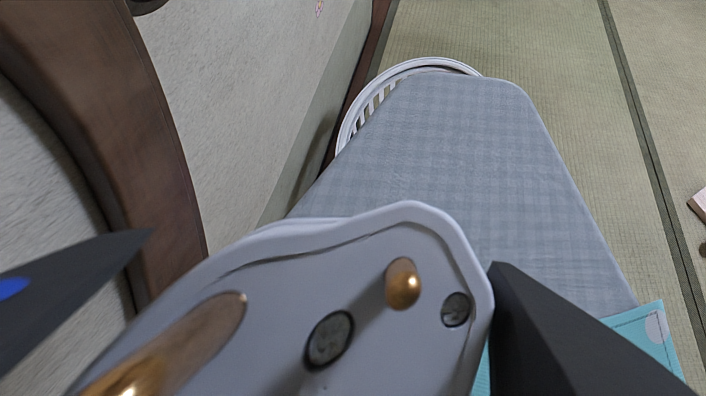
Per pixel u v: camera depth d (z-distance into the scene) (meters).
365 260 0.074
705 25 2.136
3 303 0.058
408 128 0.320
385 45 1.429
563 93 1.491
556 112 1.416
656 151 1.412
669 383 0.068
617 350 0.071
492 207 0.292
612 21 1.924
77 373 0.382
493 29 1.647
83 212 0.308
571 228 0.296
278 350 0.068
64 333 0.349
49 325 0.060
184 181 0.367
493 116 0.350
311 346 0.069
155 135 0.318
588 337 0.072
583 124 1.410
